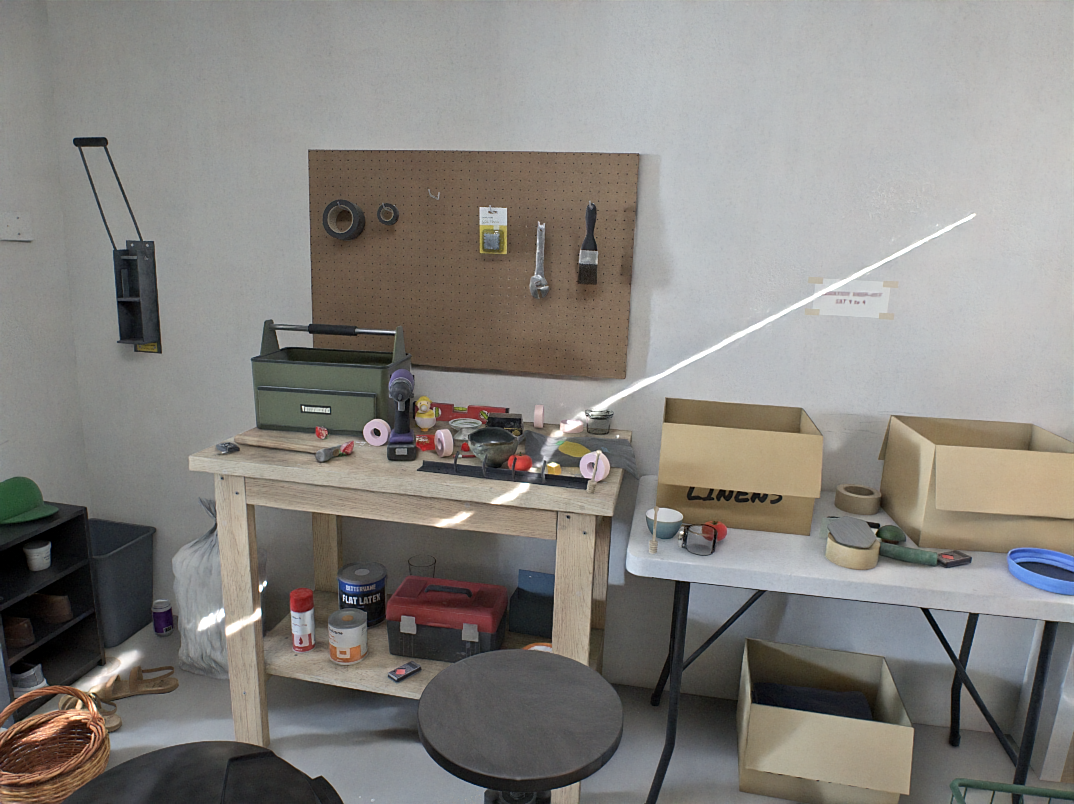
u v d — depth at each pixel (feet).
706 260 6.679
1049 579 4.844
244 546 6.053
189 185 7.528
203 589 7.305
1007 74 5.882
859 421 6.709
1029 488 5.266
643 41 6.388
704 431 5.707
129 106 7.476
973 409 6.488
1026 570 4.962
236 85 7.201
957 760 6.667
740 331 6.752
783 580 5.079
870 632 7.106
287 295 7.569
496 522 5.551
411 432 6.078
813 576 5.037
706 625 7.428
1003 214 6.110
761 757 5.953
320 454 5.776
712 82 6.349
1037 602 4.765
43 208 7.646
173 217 7.641
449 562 7.853
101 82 7.482
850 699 6.701
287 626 7.138
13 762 5.988
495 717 3.595
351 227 6.925
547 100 6.655
